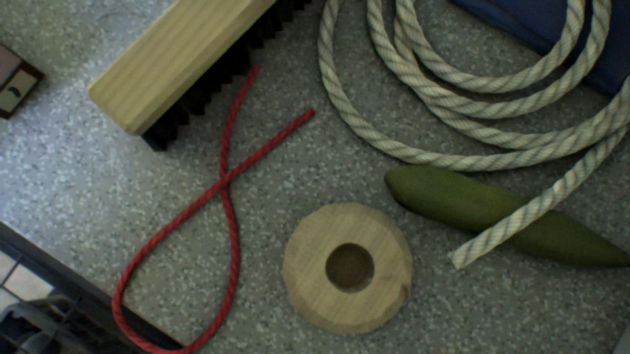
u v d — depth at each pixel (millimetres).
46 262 701
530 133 379
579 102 382
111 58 386
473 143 377
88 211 369
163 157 375
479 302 361
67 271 719
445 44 389
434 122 380
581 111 381
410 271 312
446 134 378
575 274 364
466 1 382
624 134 379
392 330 358
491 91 374
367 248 295
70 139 377
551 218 338
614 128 357
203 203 370
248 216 369
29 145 376
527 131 379
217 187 361
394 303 297
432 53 371
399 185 337
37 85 383
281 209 370
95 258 364
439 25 391
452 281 363
